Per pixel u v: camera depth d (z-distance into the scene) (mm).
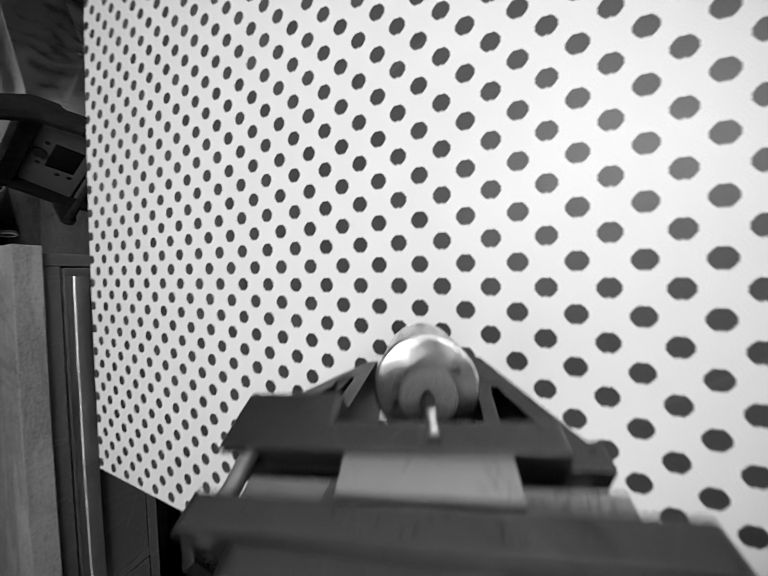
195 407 318
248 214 277
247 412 77
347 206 234
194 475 323
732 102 143
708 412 151
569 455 54
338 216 237
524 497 51
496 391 100
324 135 240
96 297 396
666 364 157
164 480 346
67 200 774
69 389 434
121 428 381
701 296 151
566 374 177
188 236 313
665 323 157
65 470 428
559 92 173
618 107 162
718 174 147
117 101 361
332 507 53
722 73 144
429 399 81
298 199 253
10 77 617
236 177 282
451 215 201
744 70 141
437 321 207
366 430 66
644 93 157
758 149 140
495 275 191
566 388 177
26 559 391
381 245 223
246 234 279
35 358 393
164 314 335
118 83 360
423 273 210
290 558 50
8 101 548
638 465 164
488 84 189
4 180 659
